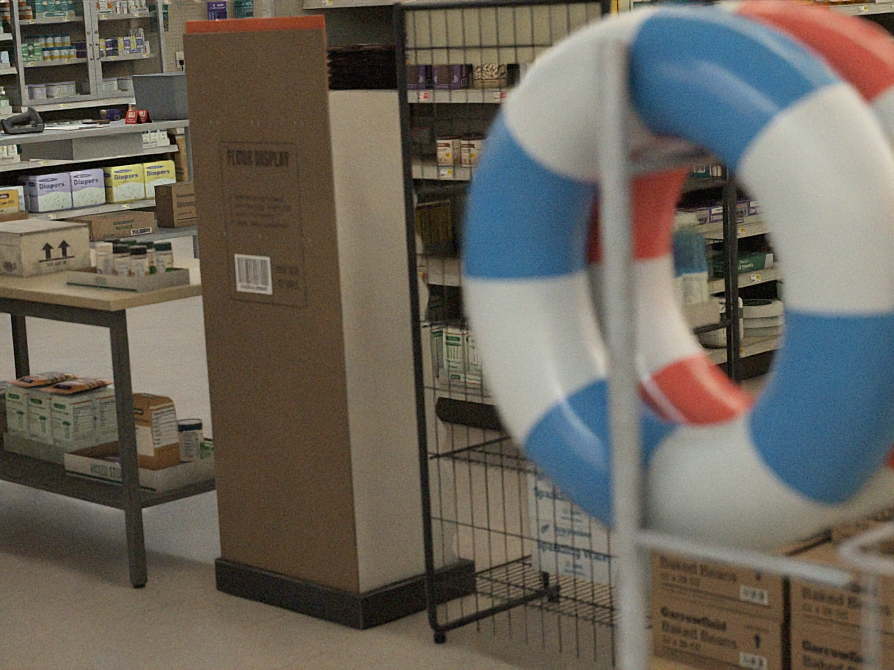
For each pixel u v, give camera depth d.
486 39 4.246
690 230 7.295
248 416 4.968
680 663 4.023
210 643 4.743
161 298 5.142
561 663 4.471
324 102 4.582
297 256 4.736
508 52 4.206
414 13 4.389
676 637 4.022
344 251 4.652
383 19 7.531
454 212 7.561
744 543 1.899
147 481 5.320
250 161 4.807
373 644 4.671
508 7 4.186
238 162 4.840
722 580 3.915
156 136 14.114
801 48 1.824
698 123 1.837
